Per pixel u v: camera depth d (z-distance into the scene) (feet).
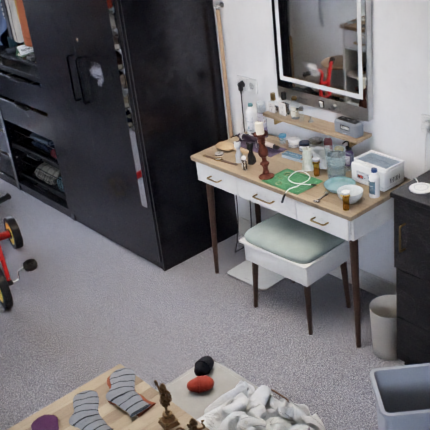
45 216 18.110
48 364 13.321
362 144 12.941
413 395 10.356
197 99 14.738
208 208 14.577
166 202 14.989
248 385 8.900
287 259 12.750
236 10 13.990
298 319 13.669
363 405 11.664
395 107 12.122
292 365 12.624
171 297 14.678
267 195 12.875
